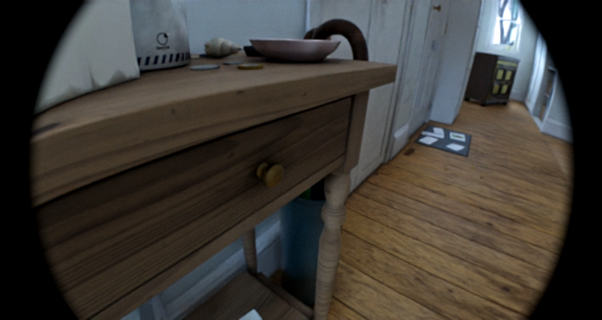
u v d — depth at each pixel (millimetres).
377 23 1029
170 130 103
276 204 240
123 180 119
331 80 195
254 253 688
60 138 70
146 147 97
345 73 209
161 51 194
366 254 1035
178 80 149
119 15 132
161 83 140
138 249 136
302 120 230
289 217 651
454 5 2282
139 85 136
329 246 439
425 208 1332
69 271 105
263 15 547
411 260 1006
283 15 595
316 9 661
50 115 85
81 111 87
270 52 257
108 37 127
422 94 2266
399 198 1414
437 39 2098
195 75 169
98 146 82
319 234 650
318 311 554
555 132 2640
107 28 124
